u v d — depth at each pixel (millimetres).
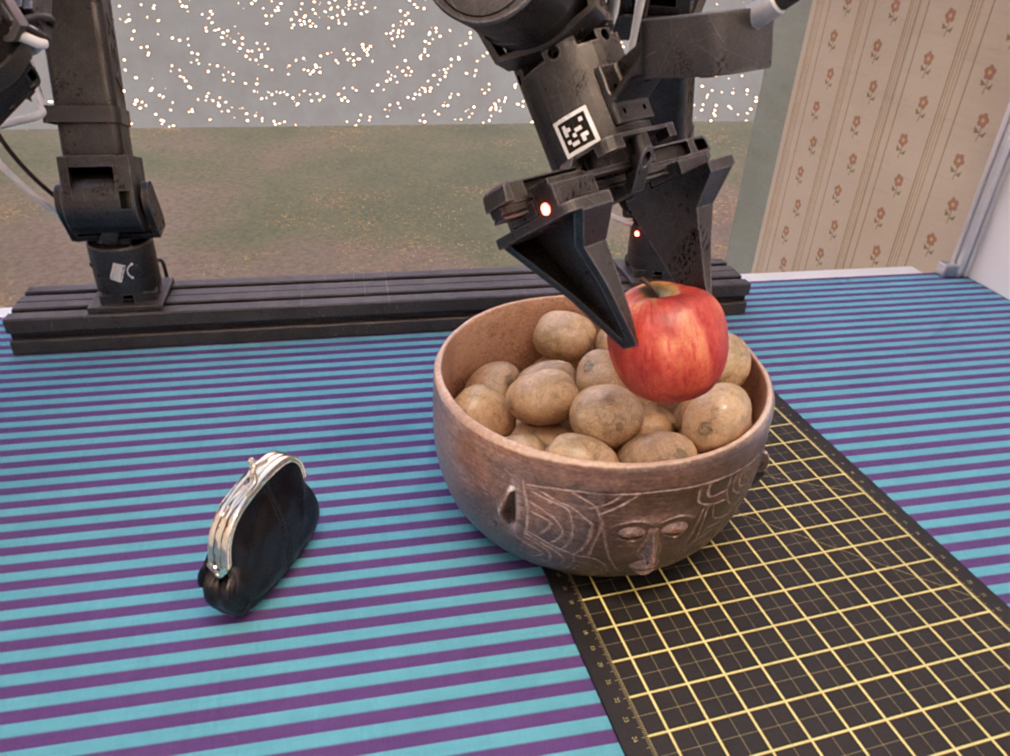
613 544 464
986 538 576
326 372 746
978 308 942
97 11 655
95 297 765
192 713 424
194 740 410
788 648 476
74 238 721
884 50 1334
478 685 447
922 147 1268
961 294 978
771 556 546
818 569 536
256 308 774
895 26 1304
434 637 475
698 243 417
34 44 435
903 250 1330
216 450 631
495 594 508
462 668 457
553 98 376
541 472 446
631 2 613
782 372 783
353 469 617
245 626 477
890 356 823
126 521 554
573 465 437
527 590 512
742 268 1852
